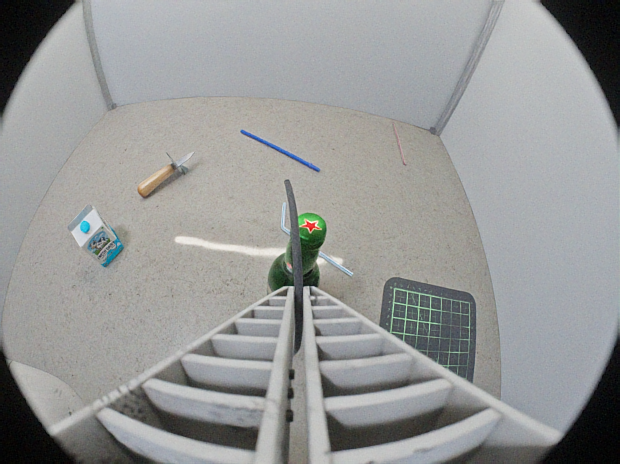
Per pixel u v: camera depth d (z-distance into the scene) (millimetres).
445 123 633
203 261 370
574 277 192
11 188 226
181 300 331
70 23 190
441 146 651
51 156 373
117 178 435
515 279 344
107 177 433
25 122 218
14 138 194
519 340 291
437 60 471
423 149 618
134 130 530
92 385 214
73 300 279
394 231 449
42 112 274
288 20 431
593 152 142
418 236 451
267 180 474
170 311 319
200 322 319
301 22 436
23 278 250
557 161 236
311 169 505
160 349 284
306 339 56
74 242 336
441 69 492
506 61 309
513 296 340
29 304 230
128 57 449
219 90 621
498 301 382
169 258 363
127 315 298
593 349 109
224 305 339
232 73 572
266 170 488
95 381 220
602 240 137
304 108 638
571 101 163
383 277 396
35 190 330
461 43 398
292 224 111
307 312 76
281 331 61
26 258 276
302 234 159
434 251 438
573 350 152
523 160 331
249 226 415
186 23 404
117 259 342
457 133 580
